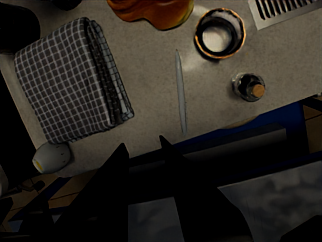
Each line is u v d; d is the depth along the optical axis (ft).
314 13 1.029
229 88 1.182
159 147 1.312
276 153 2.690
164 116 1.264
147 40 1.175
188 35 1.142
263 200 1.376
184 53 1.168
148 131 1.297
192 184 0.289
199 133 1.262
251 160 2.753
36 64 1.050
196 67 1.178
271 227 1.418
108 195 0.312
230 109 1.208
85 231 0.246
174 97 1.231
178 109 1.245
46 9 1.196
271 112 2.899
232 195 1.393
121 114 1.224
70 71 1.039
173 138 1.289
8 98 1.933
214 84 1.187
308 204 1.345
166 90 1.228
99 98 1.026
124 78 1.240
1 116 1.799
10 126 1.863
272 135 2.643
